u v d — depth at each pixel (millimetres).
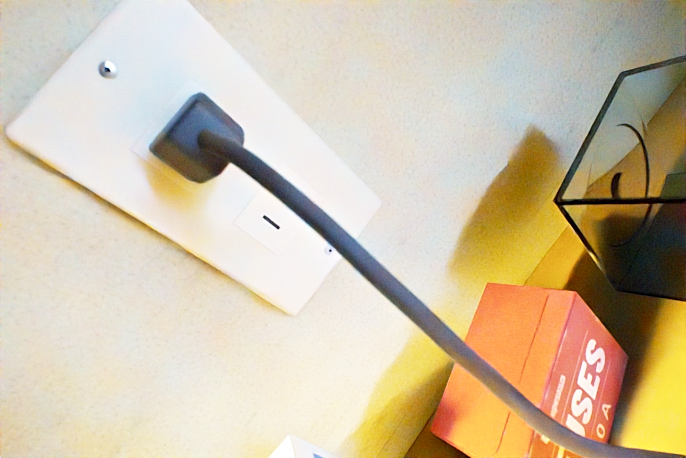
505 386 111
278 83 163
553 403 156
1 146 131
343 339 209
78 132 132
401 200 204
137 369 166
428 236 217
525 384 159
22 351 147
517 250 251
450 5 189
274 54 160
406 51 185
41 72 131
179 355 172
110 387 163
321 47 167
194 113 114
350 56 173
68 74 128
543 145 238
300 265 178
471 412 166
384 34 178
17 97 130
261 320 185
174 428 179
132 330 161
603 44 238
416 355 235
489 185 228
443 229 221
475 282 242
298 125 162
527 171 238
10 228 137
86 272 150
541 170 243
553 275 246
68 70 128
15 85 129
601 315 215
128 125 137
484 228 234
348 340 210
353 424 226
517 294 183
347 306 205
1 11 124
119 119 136
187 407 180
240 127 130
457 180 217
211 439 189
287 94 165
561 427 122
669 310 197
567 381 162
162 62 137
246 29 153
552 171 247
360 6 170
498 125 220
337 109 176
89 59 129
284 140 161
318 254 181
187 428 182
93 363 158
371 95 182
